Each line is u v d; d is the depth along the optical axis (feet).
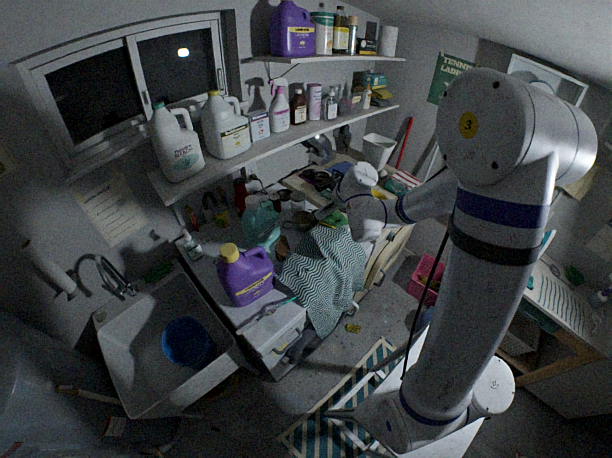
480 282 0.760
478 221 0.735
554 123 0.468
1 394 0.855
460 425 1.141
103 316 2.801
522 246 0.632
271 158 4.251
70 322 2.536
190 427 3.780
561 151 0.510
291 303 2.823
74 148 2.022
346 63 4.136
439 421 1.004
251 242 3.234
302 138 3.251
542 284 3.149
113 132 2.341
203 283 2.977
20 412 0.925
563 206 3.047
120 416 2.236
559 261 3.468
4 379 0.946
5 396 0.862
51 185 1.731
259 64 2.949
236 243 3.478
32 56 1.067
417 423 1.101
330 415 3.274
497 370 1.296
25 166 1.406
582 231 2.842
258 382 4.707
